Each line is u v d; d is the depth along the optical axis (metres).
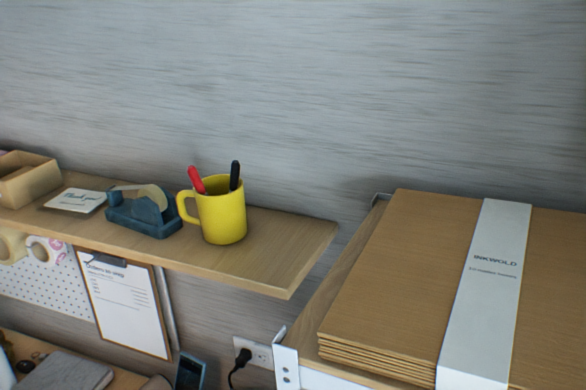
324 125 0.875
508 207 0.741
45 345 1.540
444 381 0.514
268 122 0.919
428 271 0.632
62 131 1.158
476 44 0.720
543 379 0.492
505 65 0.717
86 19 0.987
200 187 0.872
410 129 0.814
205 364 1.182
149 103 1.016
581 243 0.664
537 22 0.679
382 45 0.774
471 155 0.792
